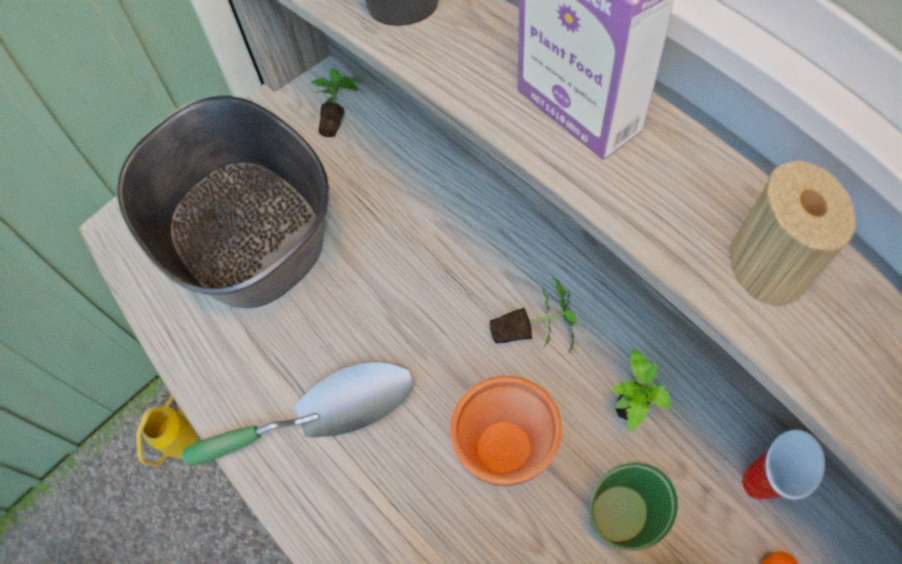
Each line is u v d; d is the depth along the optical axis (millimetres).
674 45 538
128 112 1128
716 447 692
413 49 596
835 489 639
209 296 802
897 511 346
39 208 1095
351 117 1000
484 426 720
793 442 602
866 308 419
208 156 945
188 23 1095
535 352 779
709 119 589
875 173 398
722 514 650
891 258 460
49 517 1537
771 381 407
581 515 673
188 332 833
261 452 742
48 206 1111
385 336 807
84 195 1170
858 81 407
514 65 573
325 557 672
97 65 1001
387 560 666
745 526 638
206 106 885
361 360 793
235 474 729
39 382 1381
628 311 794
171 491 1575
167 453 1570
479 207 892
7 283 1132
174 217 930
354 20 628
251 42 955
